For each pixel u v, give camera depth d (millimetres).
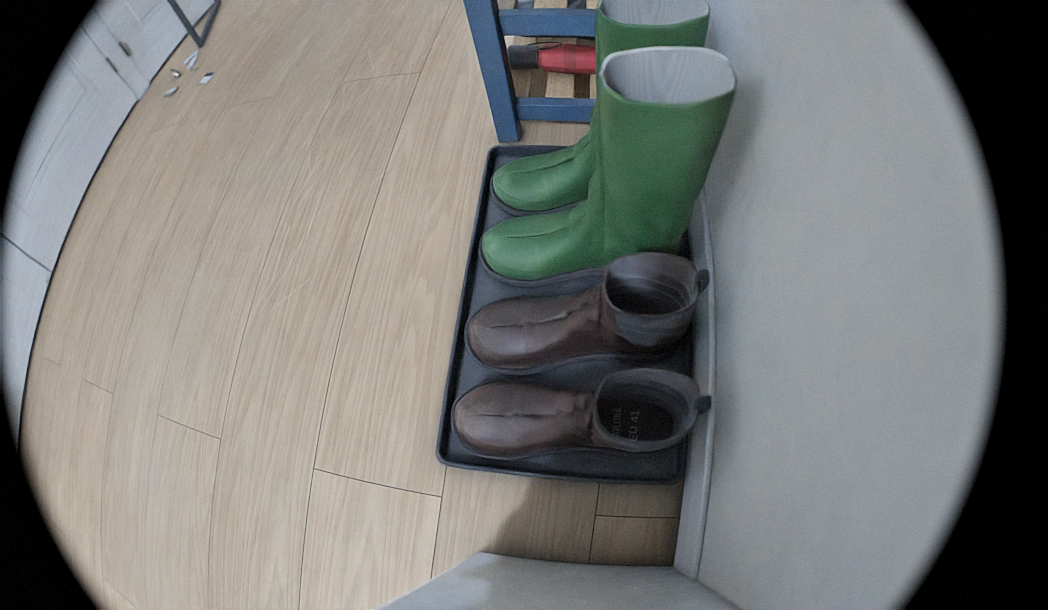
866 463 155
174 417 651
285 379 646
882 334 159
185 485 600
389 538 538
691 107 311
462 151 755
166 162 939
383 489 565
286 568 533
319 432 607
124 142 1075
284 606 509
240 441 618
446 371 615
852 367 187
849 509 159
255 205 795
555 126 748
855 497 157
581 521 516
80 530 581
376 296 674
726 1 367
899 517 114
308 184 787
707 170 398
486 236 625
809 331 247
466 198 716
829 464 194
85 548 563
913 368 129
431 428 589
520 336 560
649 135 353
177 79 1144
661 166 385
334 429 606
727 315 446
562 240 576
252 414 632
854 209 188
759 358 339
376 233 717
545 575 409
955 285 101
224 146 896
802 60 226
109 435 660
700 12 372
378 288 679
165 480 608
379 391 618
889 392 147
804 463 226
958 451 87
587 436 466
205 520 573
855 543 143
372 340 648
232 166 859
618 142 379
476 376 602
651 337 484
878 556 119
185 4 1232
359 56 928
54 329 822
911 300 135
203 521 572
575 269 615
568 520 519
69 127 874
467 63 850
